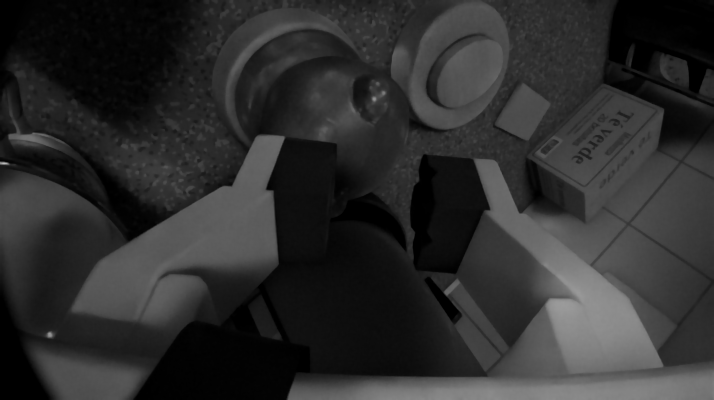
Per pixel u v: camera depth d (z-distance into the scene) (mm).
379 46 227
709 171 370
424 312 202
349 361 167
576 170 353
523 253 54
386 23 222
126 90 163
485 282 63
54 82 143
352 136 139
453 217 60
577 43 338
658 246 360
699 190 366
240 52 167
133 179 185
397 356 171
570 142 374
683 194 373
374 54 228
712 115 398
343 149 139
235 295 56
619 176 368
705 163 376
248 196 52
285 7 185
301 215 58
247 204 51
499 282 60
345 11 204
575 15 315
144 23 154
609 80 401
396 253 241
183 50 169
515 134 346
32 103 141
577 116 389
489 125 327
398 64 229
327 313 185
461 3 219
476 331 403
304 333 178
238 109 173
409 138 282
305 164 61
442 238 64
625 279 359
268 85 166
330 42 176
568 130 383
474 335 401
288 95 139
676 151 399
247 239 53
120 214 190
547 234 56
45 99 144
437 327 196
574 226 413
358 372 164
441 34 221
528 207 449
